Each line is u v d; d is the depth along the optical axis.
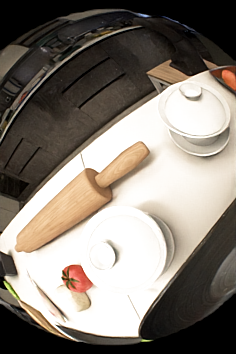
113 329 0.129
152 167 0.222
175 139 0.189
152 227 0.134
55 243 0.286
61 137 1.558
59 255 0.269
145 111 0.265
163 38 0.740
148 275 0.115
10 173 1.648
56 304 0.225
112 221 0.150
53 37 0.593
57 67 0.889
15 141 1.334
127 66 1.081
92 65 0.994
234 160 0.148
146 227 0.135
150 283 0.107
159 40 0.780
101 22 0.746
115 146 0.277
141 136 0.251
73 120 1.440
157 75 0.509
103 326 0.143
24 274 0.336
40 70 1.259
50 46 0.835
